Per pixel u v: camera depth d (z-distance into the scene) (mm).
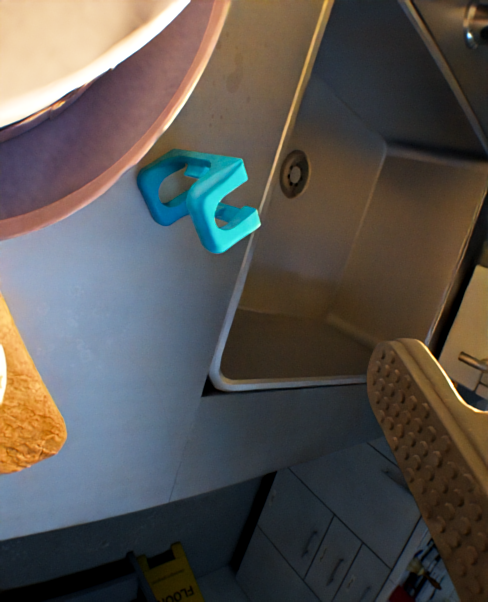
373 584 1544
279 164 283
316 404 445
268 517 2033
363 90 528
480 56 435
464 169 604
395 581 1471
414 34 349
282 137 278
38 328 207
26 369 196
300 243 647
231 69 230
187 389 299
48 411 212
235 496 2051
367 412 556
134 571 1570
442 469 69
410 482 79
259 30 232
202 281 272
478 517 58
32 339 206
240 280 298
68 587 1468
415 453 79
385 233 703
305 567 1815
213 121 235
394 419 88
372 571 1558
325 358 517
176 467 322
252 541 2097
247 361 394
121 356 249
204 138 235
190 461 331
